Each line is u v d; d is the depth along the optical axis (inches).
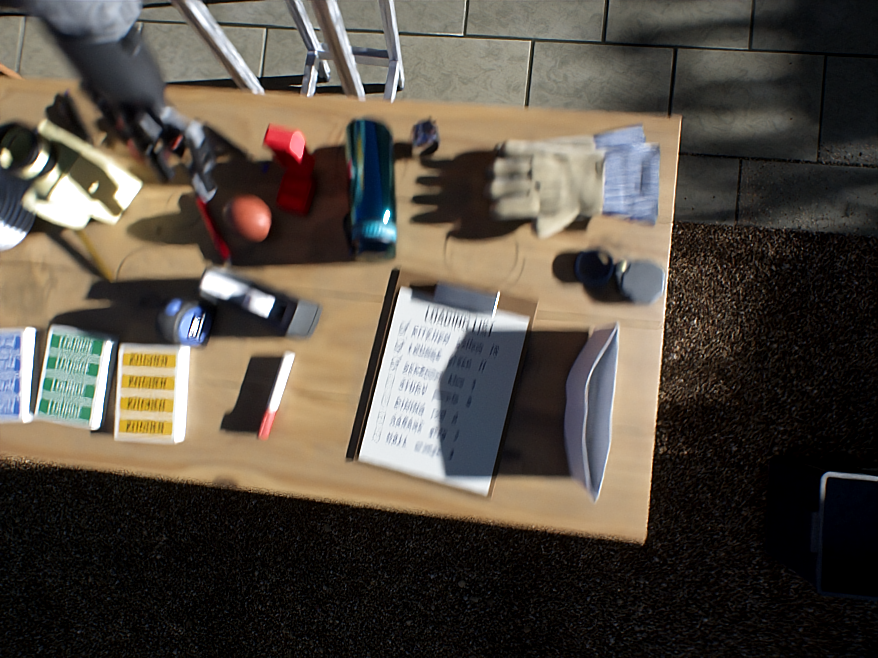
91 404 17.69
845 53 45.36
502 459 17.02
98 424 17.96
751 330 45.18
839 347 44.25
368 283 17.68
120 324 18.40
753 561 44.13
